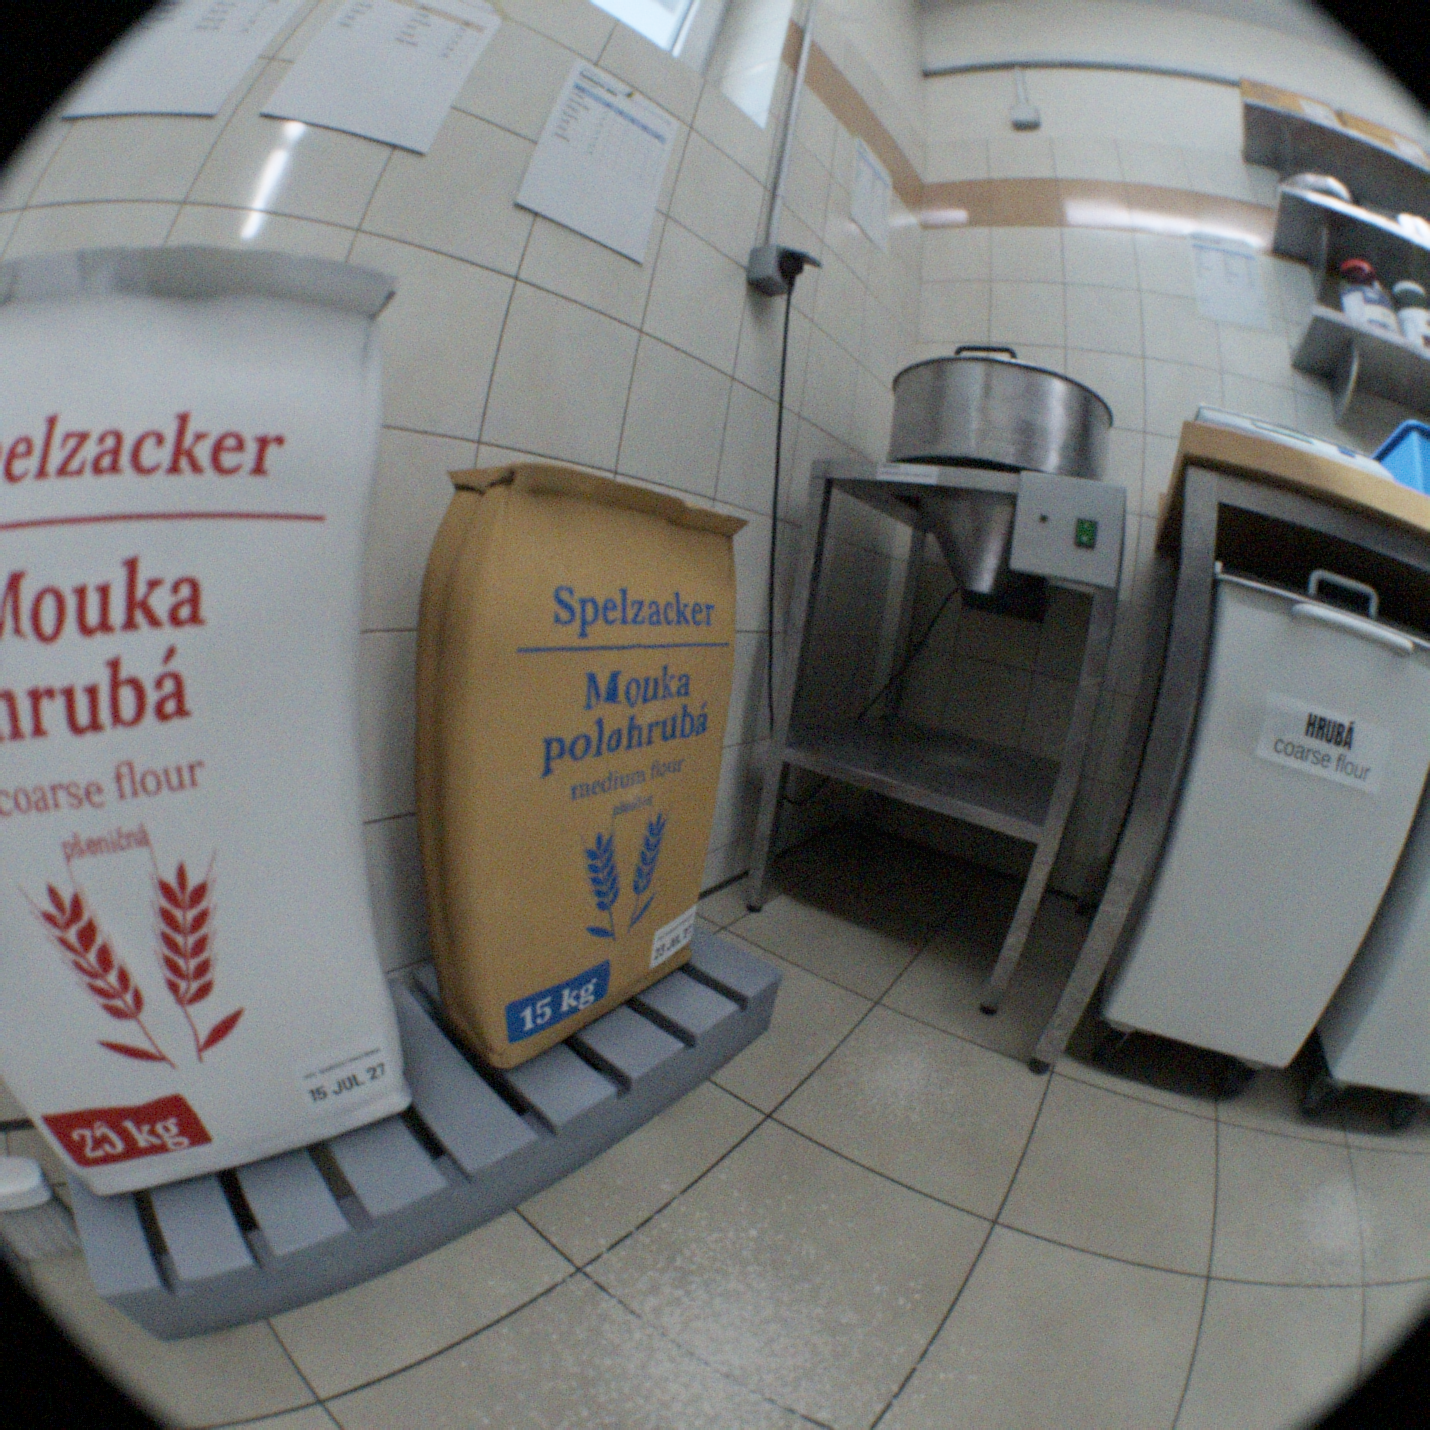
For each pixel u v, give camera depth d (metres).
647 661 0.510
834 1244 0.413
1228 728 0.515
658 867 0.599
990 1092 0.637
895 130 1.002
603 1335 0.284
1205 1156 0.440
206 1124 0.222
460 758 0.399
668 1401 0.224
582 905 0.508
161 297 0.144
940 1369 0.250
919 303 1.288
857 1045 0.735
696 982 0.683
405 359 0.447
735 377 0.834
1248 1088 0.540
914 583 1.325
